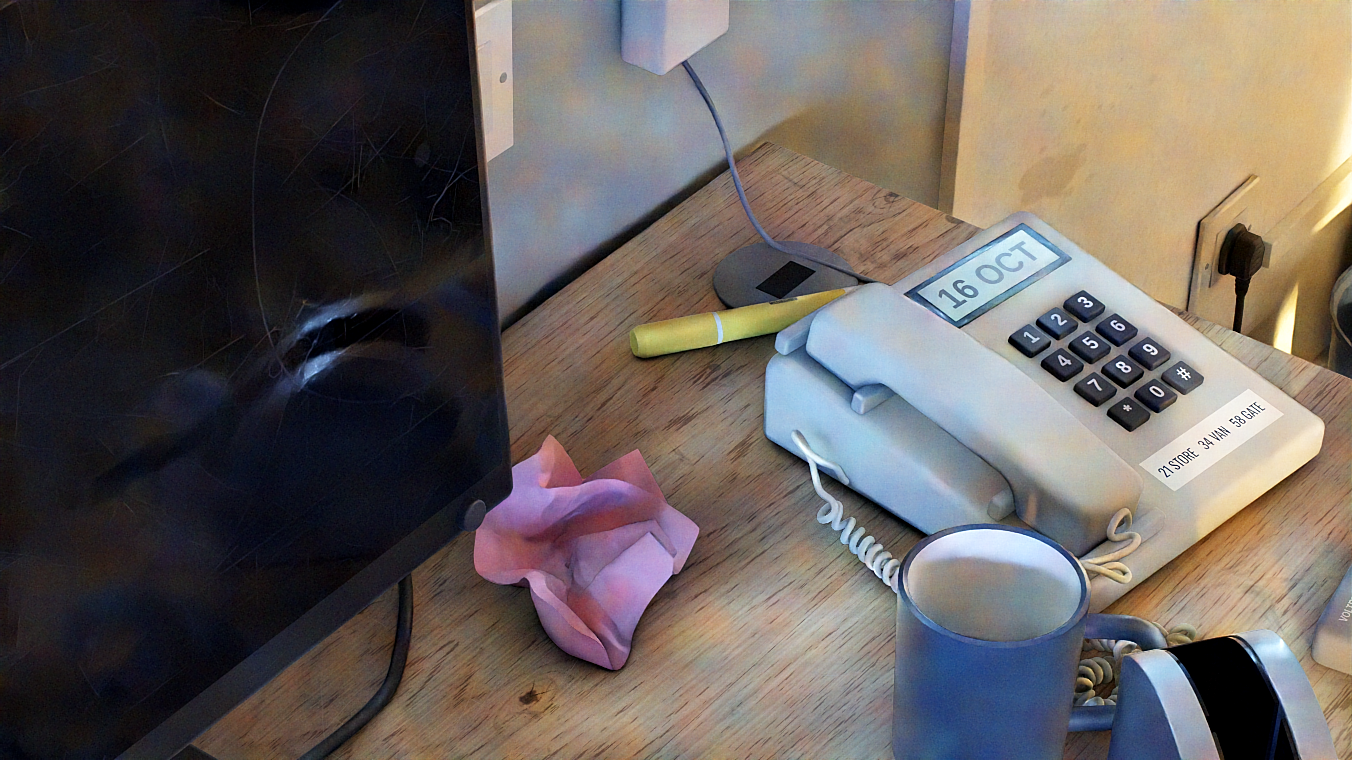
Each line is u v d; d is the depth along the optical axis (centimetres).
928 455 147.1
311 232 106.0
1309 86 248.2
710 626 143.4
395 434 113.6
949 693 130.4
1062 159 214.7
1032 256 158.4
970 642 128.4
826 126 185.2
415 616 143.5
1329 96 252.7
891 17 186.7
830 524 149.4
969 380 145.4
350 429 111.3
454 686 139.8
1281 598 145.8
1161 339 155.4
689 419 155.8
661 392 157.5
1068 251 159.3
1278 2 236.1
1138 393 151.7
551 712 138.6
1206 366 154.4
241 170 102.1
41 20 92.7
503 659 141.3
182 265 101.2
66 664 102.8
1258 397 153.2
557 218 164.8
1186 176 234.2
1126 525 142.3
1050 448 143.4
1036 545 134.0
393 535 115.5
